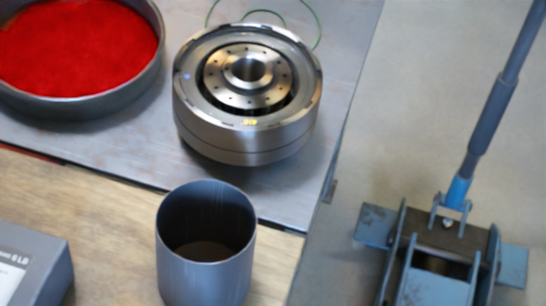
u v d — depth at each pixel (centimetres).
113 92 100.7
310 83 99.5
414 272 174.3
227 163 97.9
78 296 88.3
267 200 98.4
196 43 101.3
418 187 209.8
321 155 103.4
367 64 235.7
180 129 99.3
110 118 104.0
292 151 99.3
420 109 226.7
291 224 96.5
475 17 252.7
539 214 208.0
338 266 193.1
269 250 94.0
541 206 209.7
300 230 96.5
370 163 213.2
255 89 96.5
